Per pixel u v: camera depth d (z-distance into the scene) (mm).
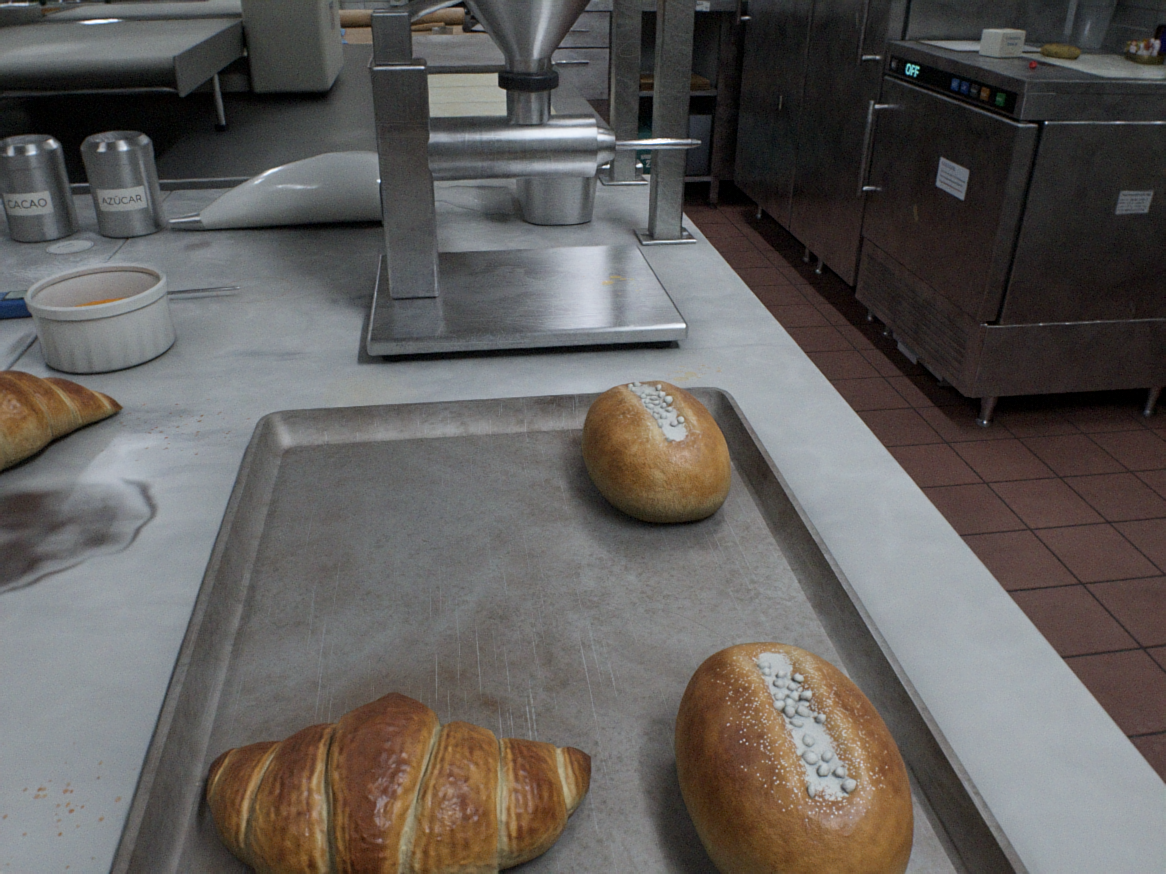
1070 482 2267
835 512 526
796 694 329
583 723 386
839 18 2982
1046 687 405
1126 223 2236
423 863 291
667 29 860
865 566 483
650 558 486
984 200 2243
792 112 3446
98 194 946
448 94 1702
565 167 719
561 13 651
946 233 2430
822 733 316
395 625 438
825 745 312
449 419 598
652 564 481
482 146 700
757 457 548
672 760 369
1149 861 327
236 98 1726
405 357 701
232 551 467
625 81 1108
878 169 2791
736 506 529
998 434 2478
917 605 455
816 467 569
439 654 421
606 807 349
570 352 716
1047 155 2125
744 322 771
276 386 662
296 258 909
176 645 427
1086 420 2552
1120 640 1764
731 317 781
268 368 689
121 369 684
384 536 501
